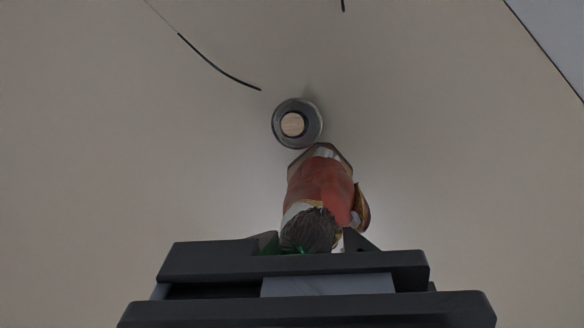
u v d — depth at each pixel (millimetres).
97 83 336
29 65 338
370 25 312
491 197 325
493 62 309
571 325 336
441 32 308
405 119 321
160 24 324
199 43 324
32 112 345
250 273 110
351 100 322
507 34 305
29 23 333
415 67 314
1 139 351
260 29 319
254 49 322
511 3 296
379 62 316
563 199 321
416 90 317
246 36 321
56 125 345
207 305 100
